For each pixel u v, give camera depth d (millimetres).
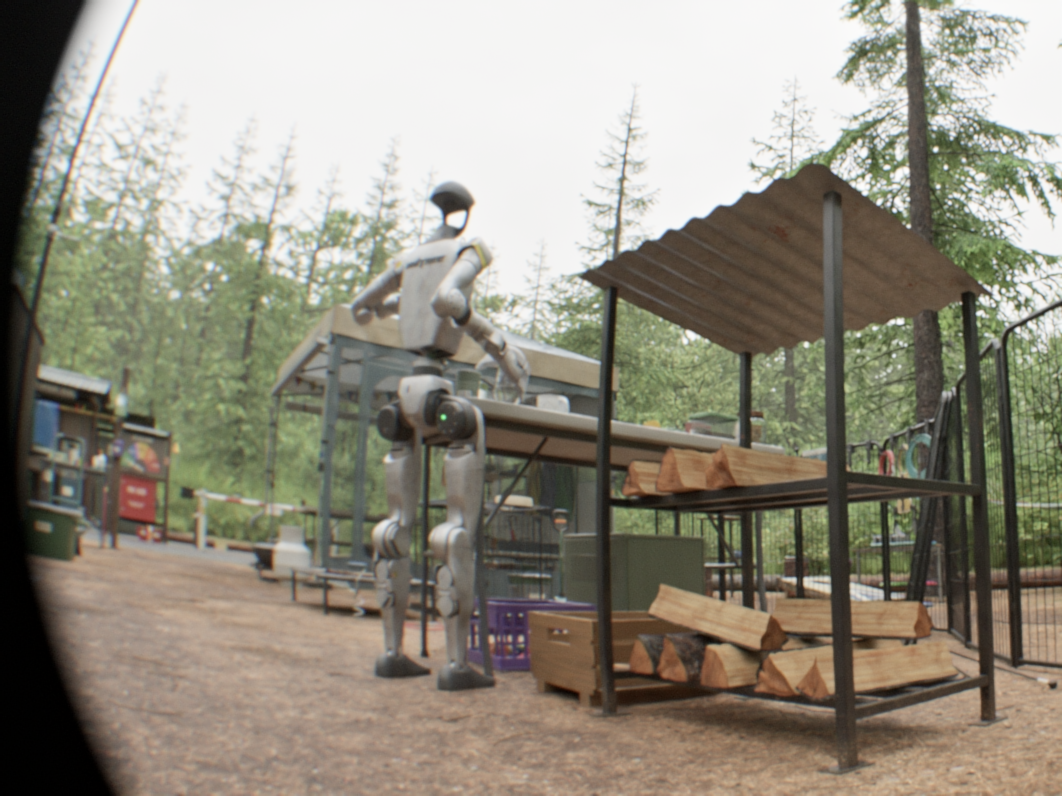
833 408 1261
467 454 1775
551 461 2628
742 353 2042
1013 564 2298
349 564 2852
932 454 3463
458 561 1679
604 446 1644
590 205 22550
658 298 1795
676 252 1594
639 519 19591
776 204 1412
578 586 2542
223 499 10162
